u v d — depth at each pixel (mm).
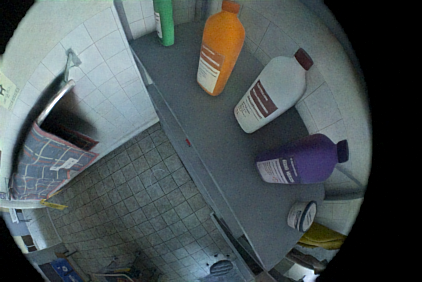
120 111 1063
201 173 660
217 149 314
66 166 626
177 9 476
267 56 367
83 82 568
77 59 415
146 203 1437
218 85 299
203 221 1361
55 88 429
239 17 341
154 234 1313
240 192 281
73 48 347
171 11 277
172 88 365
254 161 302
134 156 1605
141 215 1390
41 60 228
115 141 1477
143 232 1318
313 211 163
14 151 285
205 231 1318
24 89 217
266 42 324
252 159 304
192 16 562
